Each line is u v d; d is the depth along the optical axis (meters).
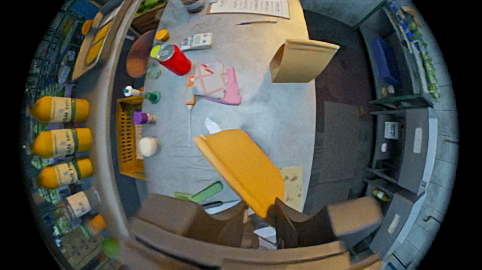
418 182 0.341
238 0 0.357
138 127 0.721
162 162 0.434
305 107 0.390
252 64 0.388
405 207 0.416
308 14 1.035
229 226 0.064
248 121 0.404
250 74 0.391
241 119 0.405
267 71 0.387
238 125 0.407
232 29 0.378
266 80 0.390
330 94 1.123
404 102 0.767
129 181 1.347
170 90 0.409
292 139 0.401
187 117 0.414
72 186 1.119
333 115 1.136
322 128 1.160
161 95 0.413
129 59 0.588
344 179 1.187
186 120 0.415
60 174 0.146
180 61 0.319
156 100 0.409
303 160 0.405
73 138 0.205
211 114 0.409
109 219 0.321
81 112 0.246
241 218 0.096
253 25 0.372
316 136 1.171
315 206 1.229
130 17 0.249
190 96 0.391
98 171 0.299
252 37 0.378
